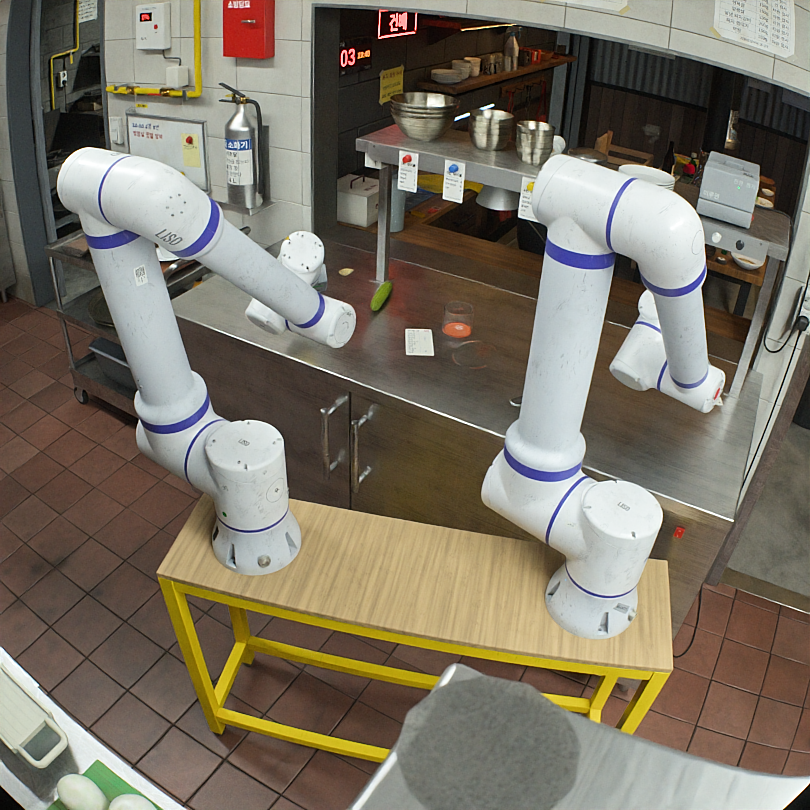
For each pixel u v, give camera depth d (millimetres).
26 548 2413
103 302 2934
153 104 2677
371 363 1905
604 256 1075
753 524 2693
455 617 1402
